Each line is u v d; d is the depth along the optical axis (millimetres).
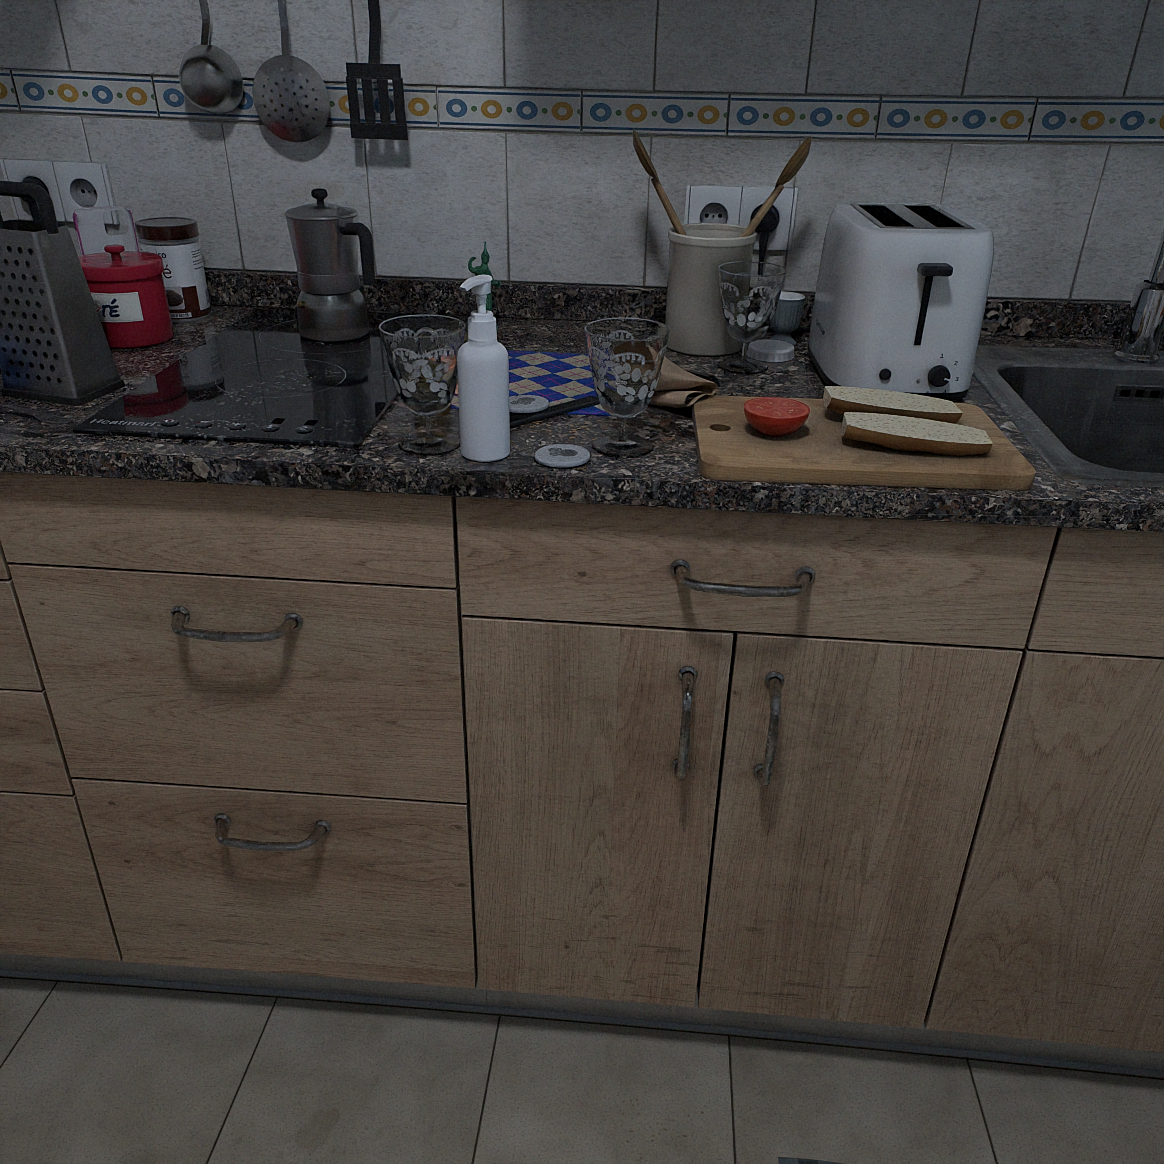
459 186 1422
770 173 1379
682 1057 1430
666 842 1221
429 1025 1468
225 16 1346
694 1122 1347
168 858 1306
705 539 1018
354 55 1354
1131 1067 1423
